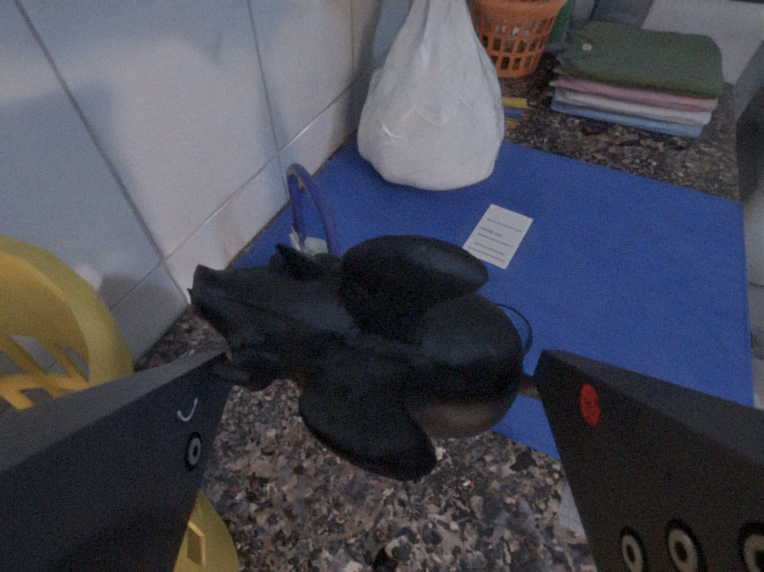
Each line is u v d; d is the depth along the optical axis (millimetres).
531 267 526
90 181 338
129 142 356
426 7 480
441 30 481
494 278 515
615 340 463
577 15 866
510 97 779
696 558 59
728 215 585
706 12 1128
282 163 566
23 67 272
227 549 303
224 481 375
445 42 484
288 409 415
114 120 338
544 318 480
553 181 628
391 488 372
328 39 564
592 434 88
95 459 64
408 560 340
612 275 519
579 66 693
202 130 423
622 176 636
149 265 421
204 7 377
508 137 701
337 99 638
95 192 345
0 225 291
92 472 63
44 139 298
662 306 491
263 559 339
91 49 305
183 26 365
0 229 292
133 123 354
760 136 1581
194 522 226
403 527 354
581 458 93
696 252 543
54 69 290
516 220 575
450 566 337
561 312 485
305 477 376
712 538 56
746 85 1207
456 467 383
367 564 338
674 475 63
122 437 71
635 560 72
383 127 534
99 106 324
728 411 66
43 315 201
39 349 347
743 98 1232
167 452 85
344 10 574
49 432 60
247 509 361
